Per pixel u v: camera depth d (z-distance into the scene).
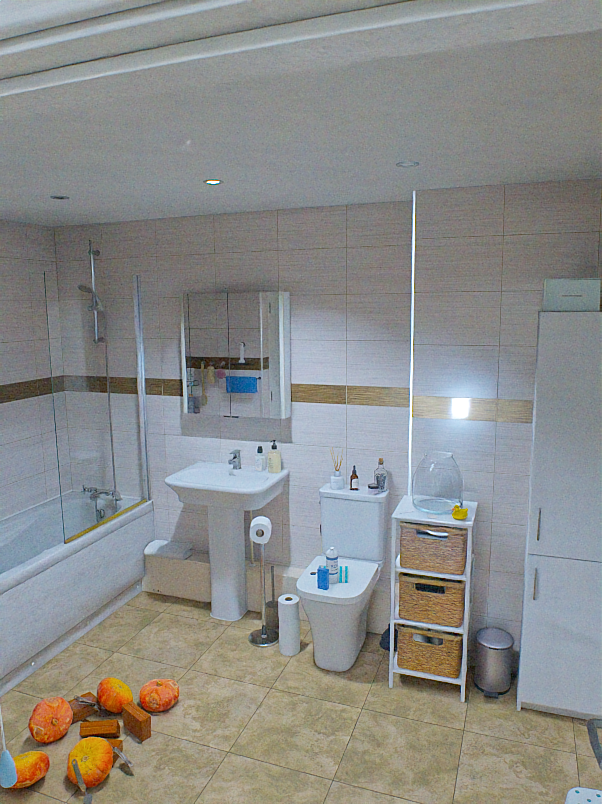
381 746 2.490
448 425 2.910
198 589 3.748
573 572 2.497
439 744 2.494
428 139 1.922
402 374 3.225
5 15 0.335
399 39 0.322
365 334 3.262
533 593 2.569
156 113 1.628
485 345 2.794
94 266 3.808
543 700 2.623
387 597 3.311
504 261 2.708
